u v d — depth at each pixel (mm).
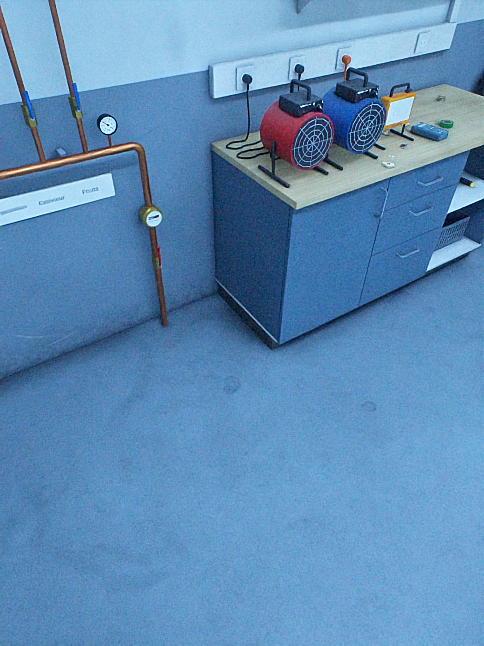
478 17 2630
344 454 1999
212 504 1833
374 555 1705
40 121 1706
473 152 2775
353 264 2263
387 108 2021
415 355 2422
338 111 1865
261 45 2008
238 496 1858
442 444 2042
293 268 2021
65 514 1800
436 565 1684
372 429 2092
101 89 1756
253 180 1960
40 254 2008
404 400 2211
